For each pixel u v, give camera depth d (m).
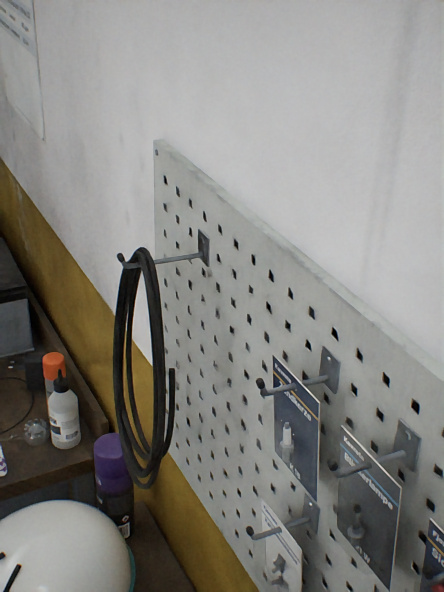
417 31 0.557
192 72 0.895
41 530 1.114
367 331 0.670
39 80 1.488
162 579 1.323
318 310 0.735
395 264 0.638
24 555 1.080
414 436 0.639
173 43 0.924
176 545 1.362
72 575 1.070
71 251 1.563
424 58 0.556
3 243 1.918
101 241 1.363
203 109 0.891
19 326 1.811
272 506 0.927
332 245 0.715
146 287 0.881
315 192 0.721
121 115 1.135
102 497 1.332
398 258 0.633
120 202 1.225
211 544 1.196
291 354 0.802
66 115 1.385
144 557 1.361
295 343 0.789
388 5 0.578
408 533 0.682
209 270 0.940
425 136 0.573
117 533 1.171
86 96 1.260
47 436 1.601
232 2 0.780
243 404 0.938
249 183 0.831
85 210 1.409
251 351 0.885
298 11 0.682
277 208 0.790
